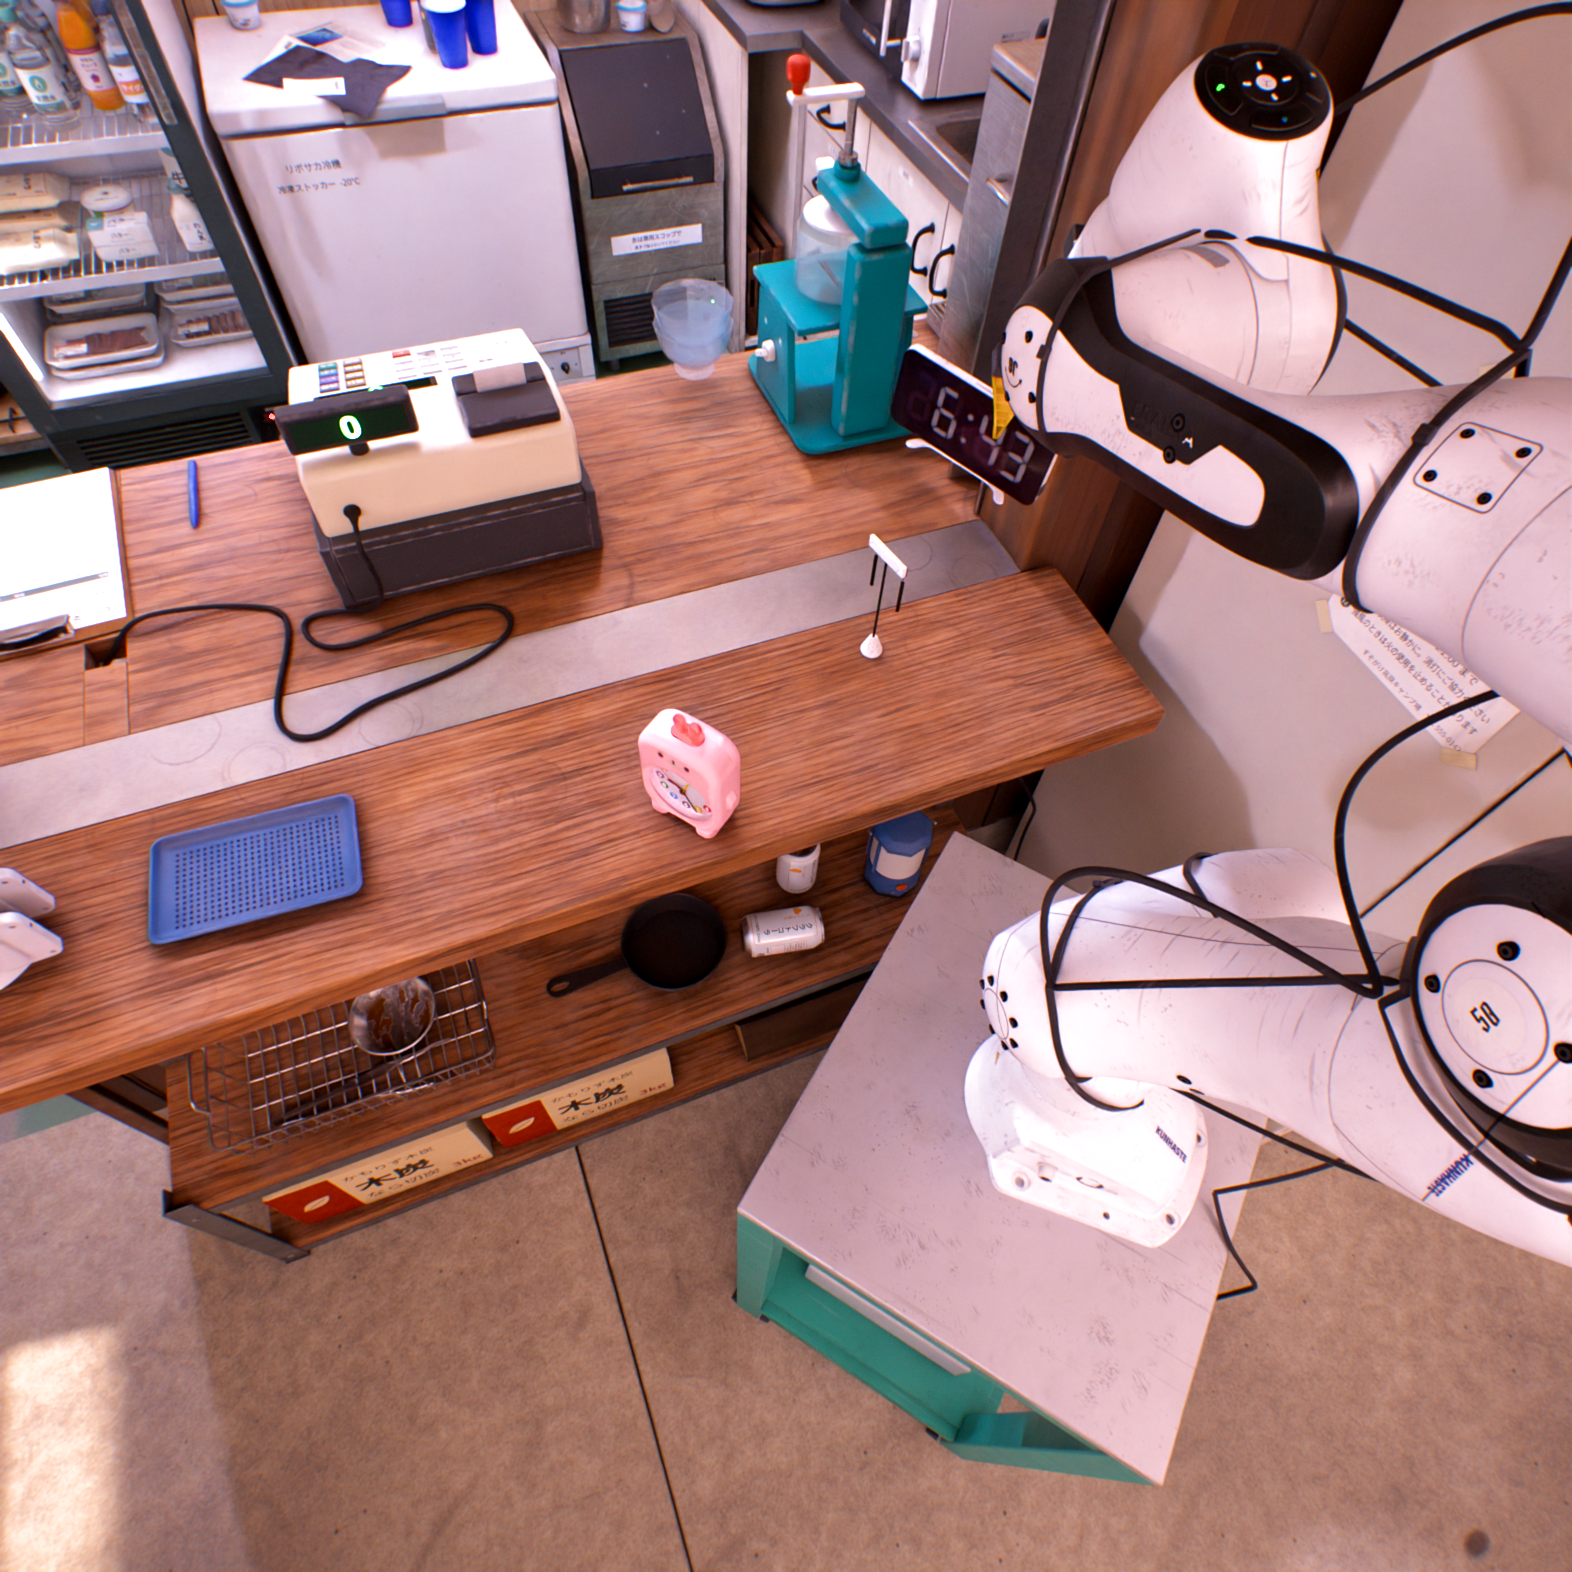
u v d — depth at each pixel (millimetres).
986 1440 1155
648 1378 1515
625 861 1021
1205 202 511
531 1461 1448
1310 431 392
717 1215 1655
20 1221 1593
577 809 1054
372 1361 1508
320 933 957
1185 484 446
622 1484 1438
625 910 1536
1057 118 1030
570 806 1056
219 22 2287
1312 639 1064
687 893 1559
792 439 1426
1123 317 485
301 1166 1295
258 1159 1297
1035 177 1075
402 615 1202
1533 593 334
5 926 856
